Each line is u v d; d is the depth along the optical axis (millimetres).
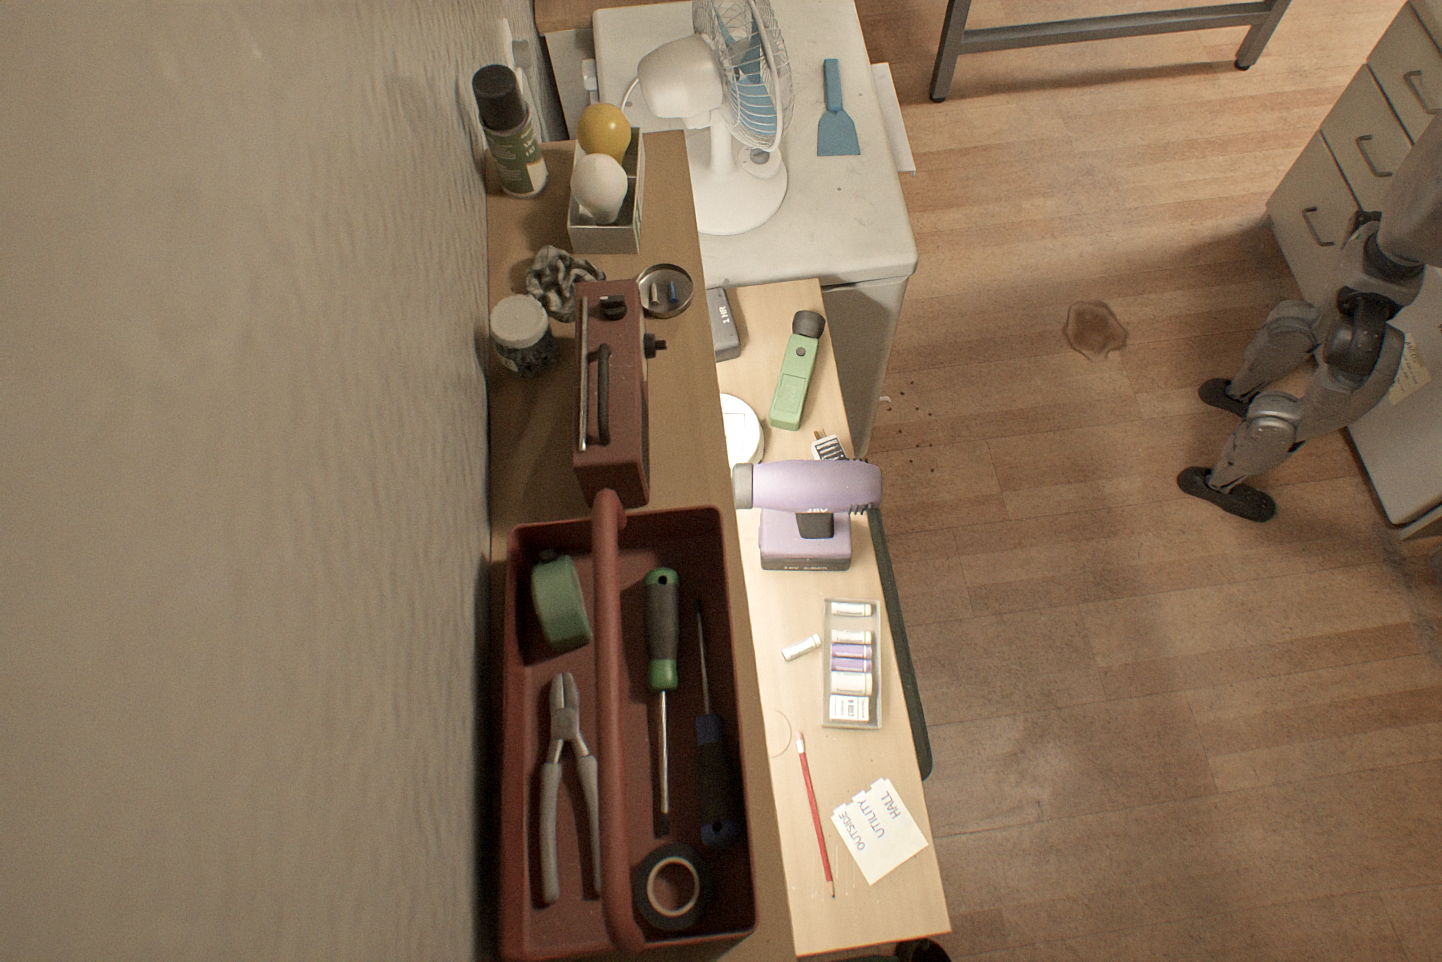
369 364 685
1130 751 2075
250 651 463
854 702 1257
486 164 1224
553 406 1067
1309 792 2038
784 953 830
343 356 635
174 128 450
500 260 1157
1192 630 2193
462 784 795
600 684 765
